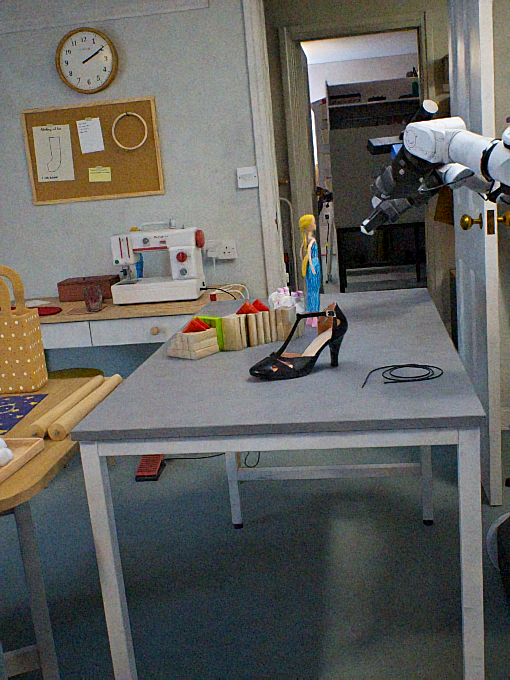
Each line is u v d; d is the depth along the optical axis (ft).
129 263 10.172
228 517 9.250
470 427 4.167
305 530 8.744
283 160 16.652
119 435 4.433
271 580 7.752
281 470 8.686
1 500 4.201
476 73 8.053
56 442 5.050
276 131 16.527
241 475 8.764
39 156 11.222
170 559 8.362
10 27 10.821
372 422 4.203
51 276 11.661
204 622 7.130
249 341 6.165
